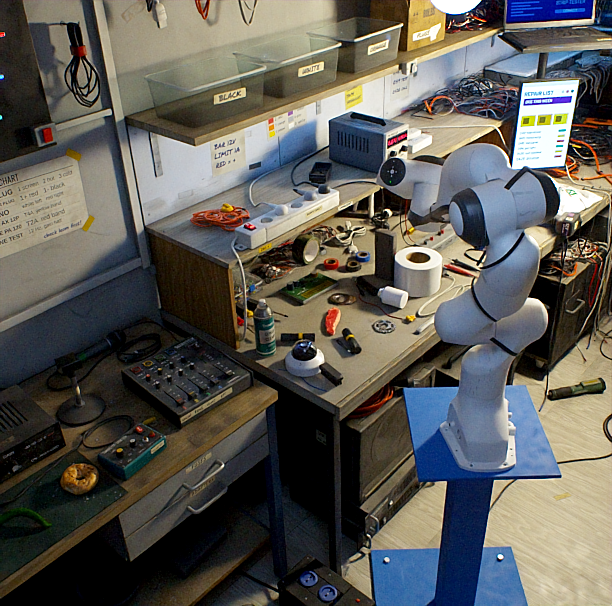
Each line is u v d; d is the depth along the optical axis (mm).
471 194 1369
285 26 2314
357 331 2190
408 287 2330
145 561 2232
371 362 2058
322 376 2011
